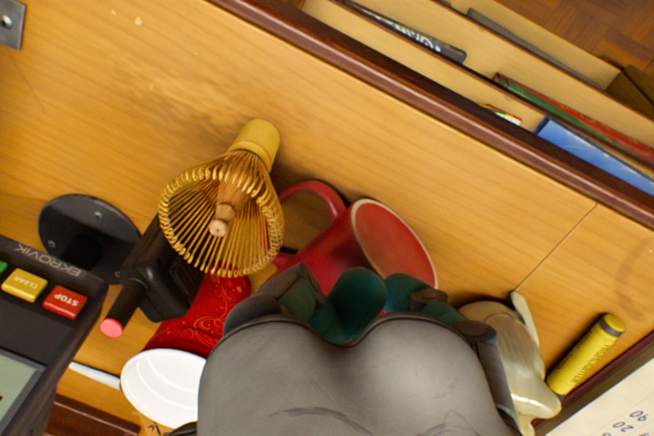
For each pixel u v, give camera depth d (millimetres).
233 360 150
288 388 139
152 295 327
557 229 379
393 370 147
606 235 376
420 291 288
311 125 360
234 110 361
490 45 849
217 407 144
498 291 416
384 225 367
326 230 358
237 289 417
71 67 360
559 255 390
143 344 507
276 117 360
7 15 342
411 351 148
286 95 350
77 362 536
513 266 401
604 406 446
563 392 440
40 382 288
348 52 333
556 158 356
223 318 384
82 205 417
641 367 418
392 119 350
